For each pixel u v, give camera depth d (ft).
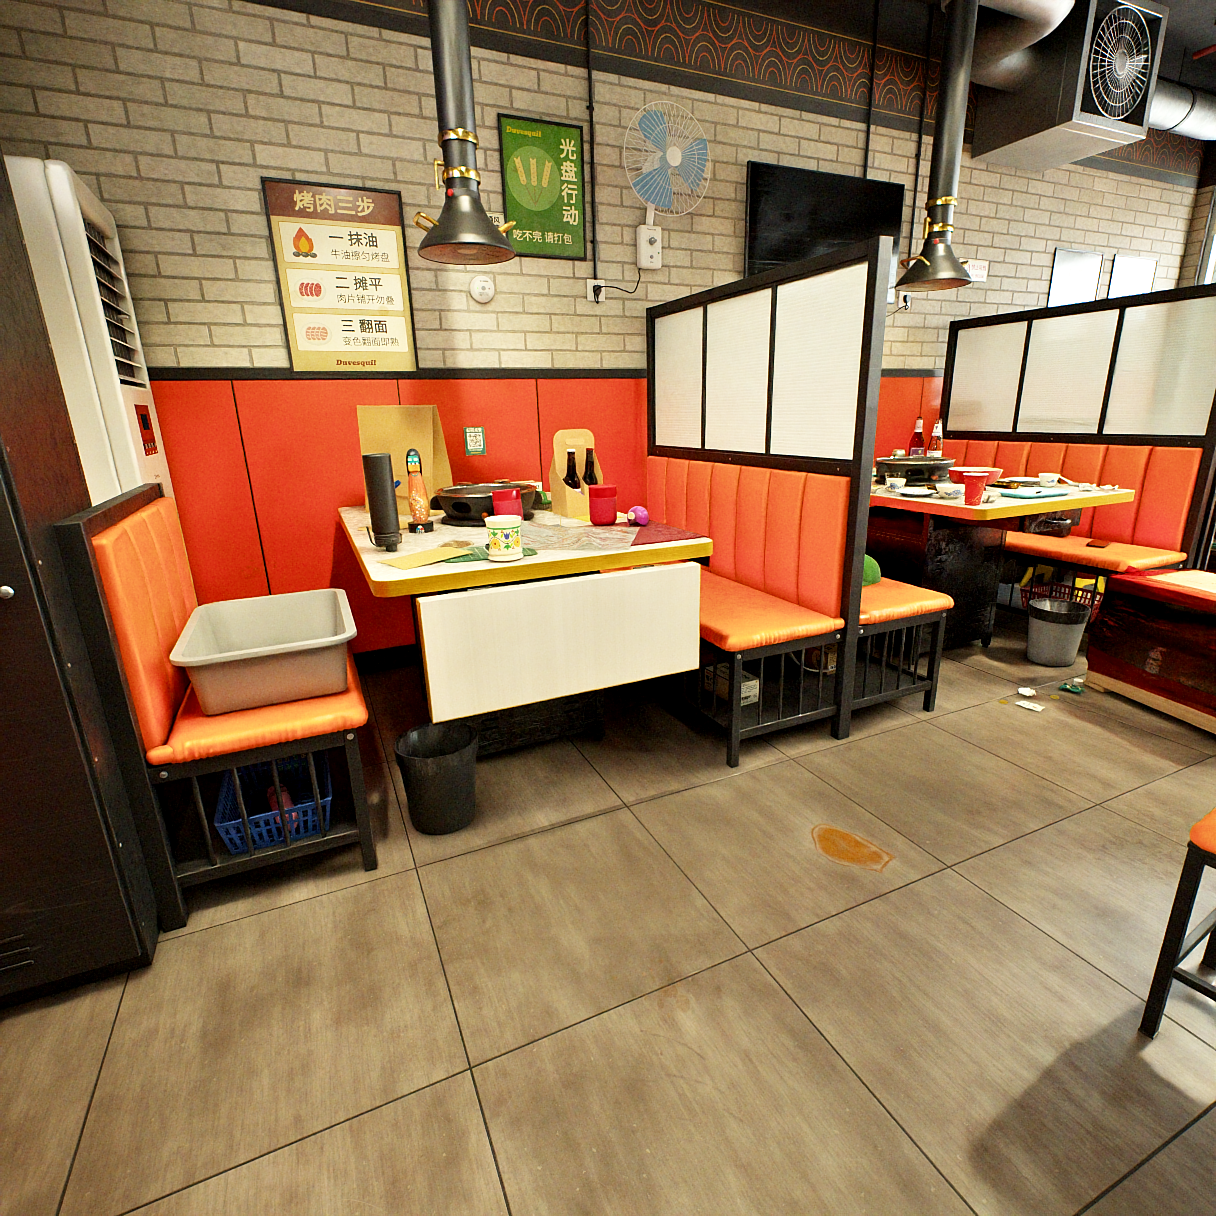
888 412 12.696
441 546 6.131
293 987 4.422
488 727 6.967
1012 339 11.608
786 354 7.446
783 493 7.542
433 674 5.091
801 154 10.574
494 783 6.795
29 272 4.292
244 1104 3.676
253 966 4.600
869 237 11.236
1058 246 13.462
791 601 7.751
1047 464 11.176
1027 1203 3.135
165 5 7.057
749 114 10.047
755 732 6.997
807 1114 3.551
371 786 6.795
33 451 3.906
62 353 6.097
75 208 5.889
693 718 8.108
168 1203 3.219
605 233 9.599
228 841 5.163
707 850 5.687
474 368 9.323
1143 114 11.066
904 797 6.379
